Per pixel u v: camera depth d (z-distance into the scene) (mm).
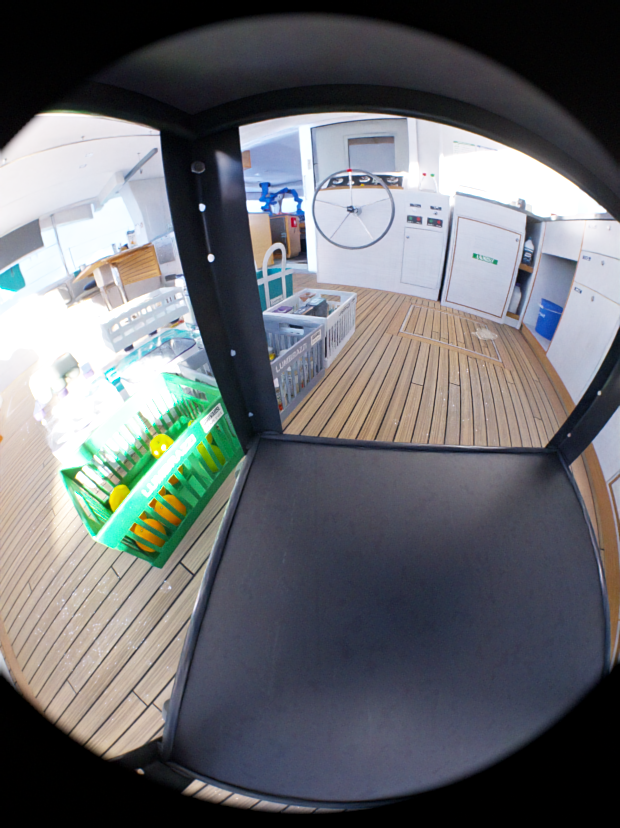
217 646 163
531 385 759
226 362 285
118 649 213
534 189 727
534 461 299
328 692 124
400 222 1320
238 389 329
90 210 1806
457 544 234
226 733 74
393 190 1157
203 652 155
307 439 380
